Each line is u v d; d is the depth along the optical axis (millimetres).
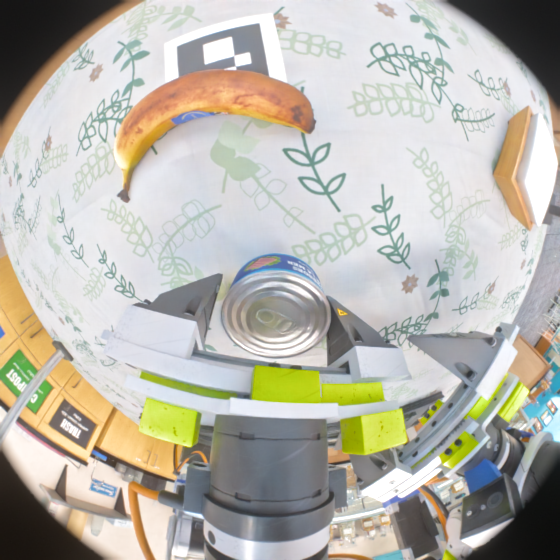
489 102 61
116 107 77
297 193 131
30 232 114
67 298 174
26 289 164
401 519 124
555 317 1583
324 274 163
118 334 67
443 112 84
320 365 225
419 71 67
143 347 68
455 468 58
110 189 115
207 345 206
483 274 164
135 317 76
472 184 114
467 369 83
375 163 117
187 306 99
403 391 286
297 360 219
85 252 143
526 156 55
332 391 89
